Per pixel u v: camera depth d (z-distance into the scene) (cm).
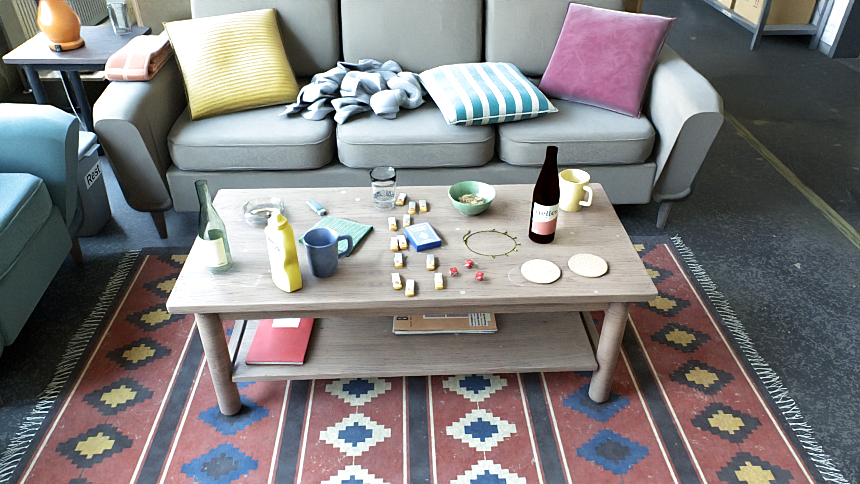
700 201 263.5
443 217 172.7
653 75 229.2
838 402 176.2
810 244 238.6
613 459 159.3
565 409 172.1
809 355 190.9
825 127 324.0
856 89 366.5
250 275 150.9
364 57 248.7
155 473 155.0
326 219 169.5
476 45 250.5
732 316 204.6
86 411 170.4
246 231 166.2
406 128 218.5
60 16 233.7
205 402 173.0
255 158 214.3
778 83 373.4
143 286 213.7
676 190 236.2
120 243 234.9
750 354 190.8
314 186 223.7
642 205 260.6
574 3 245.2
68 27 235.9
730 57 411.6
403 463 157.6
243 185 222.0
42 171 194.6
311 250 145.2
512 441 163.3
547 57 252.1
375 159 216.8
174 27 225.9
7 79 348.3
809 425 169.6
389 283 148.9
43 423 167.2
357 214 173.6
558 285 148.9
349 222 168.3
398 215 173.4
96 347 190.0
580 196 172.5
